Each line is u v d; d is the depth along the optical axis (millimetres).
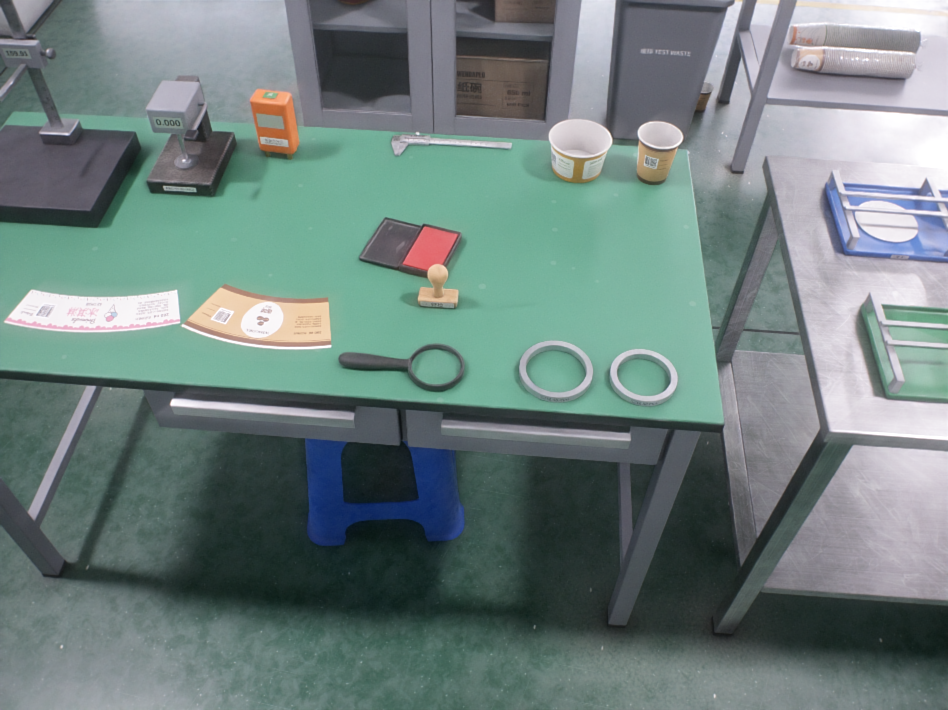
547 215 1497
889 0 3680
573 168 1528
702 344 1307
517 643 1813
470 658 1791
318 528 1928
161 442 2133
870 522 1729
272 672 1765
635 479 2082
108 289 1367
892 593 1629
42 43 3358
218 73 3223
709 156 2925
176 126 1442
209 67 3250
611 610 1791
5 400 2211
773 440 1859
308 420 1268
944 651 1808
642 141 1492
